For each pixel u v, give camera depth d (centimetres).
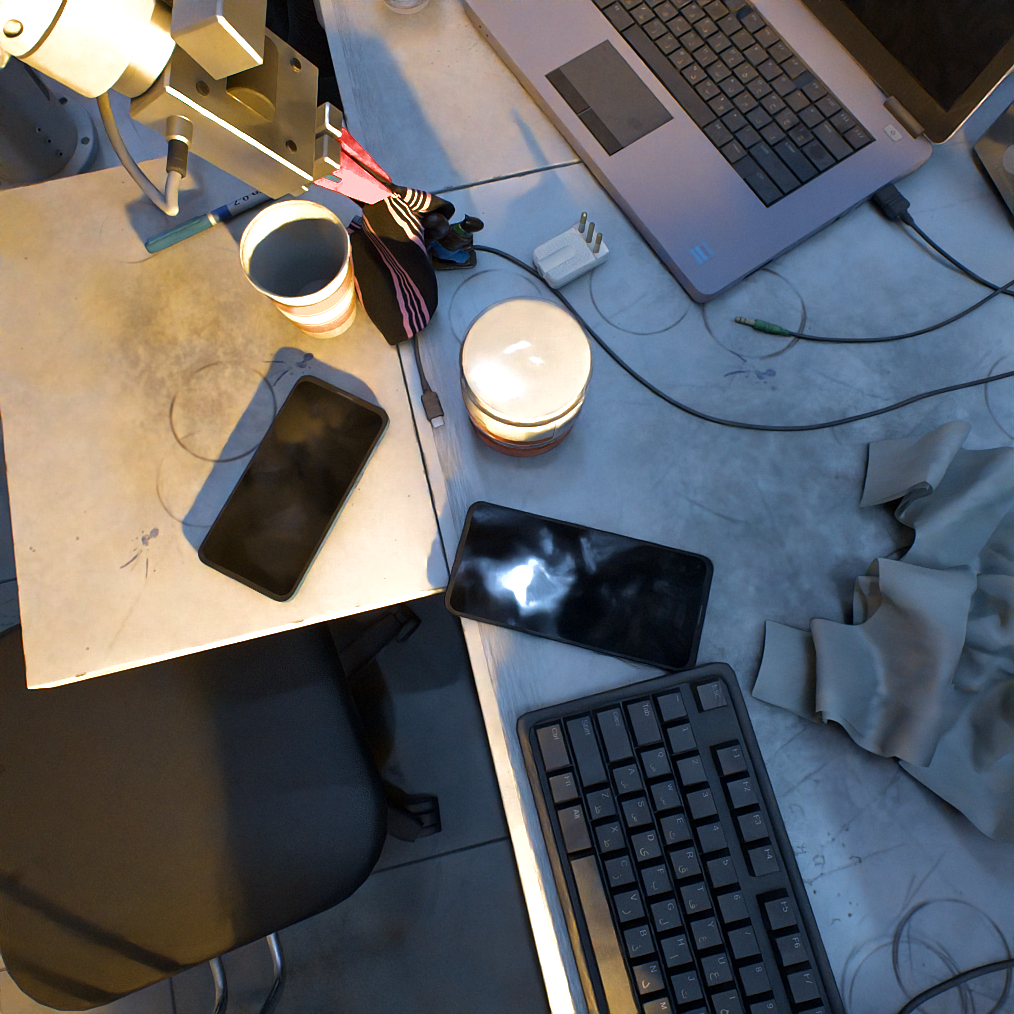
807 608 46.7
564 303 51.2
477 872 112.3
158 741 75.6
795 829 43.8
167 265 52.2
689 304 51.4
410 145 54.3
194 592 47.0
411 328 49.7
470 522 47.0
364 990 108.7
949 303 51.3
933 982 41.9
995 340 50.7
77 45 28.4
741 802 41.8
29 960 72.2
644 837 41.7
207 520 48.1
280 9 104.7
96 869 73.1
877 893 43.0
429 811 110.6
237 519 47.2
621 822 42.9
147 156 72.7
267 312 51.4
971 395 49.8
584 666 45.9
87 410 49.8
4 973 109.4
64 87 74.5
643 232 51.8
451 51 56.2
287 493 47.5
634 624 45.5
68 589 47.1
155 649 46.2
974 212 52.9
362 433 48.4
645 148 52.4
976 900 42.9
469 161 54.0
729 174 51.9
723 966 40.1
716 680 43.4
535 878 43.2
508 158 54.1
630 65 53.9
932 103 50.6
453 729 117.0
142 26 28.9
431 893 111.6
